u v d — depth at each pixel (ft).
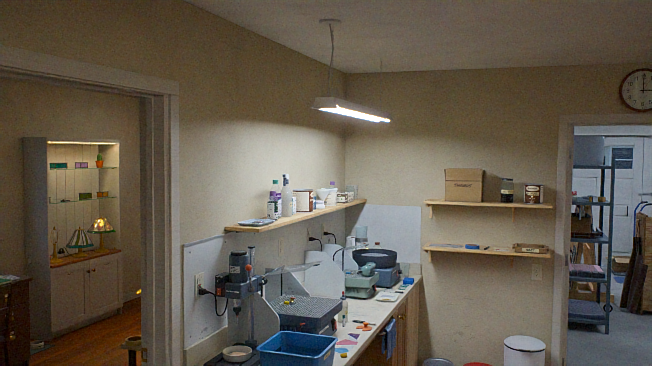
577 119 13.086
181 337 8.020
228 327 9.097
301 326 8.765
